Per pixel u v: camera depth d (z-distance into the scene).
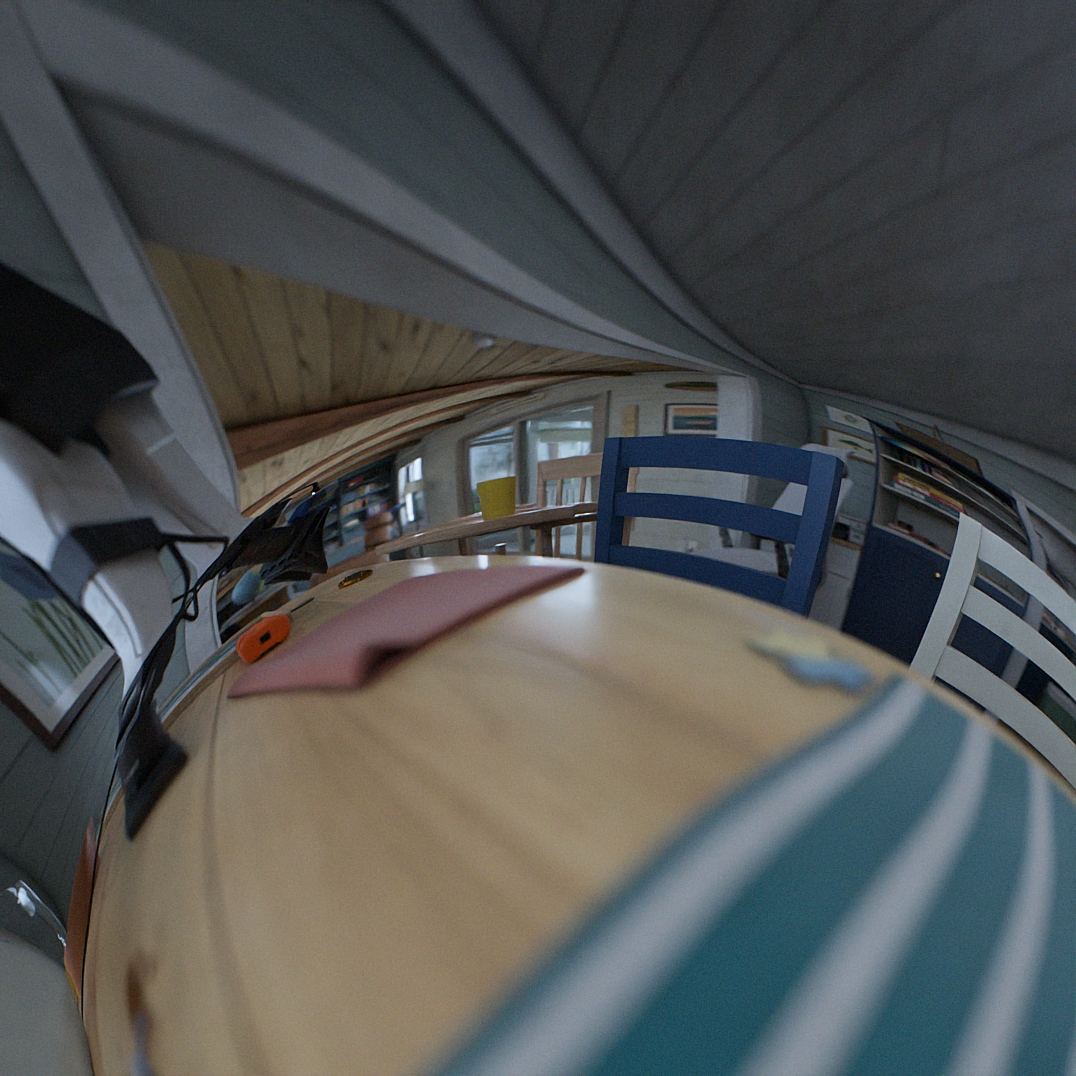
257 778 0.113
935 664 0.406
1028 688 2.105
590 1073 0.065
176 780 0.127
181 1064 0.059
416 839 0.094
